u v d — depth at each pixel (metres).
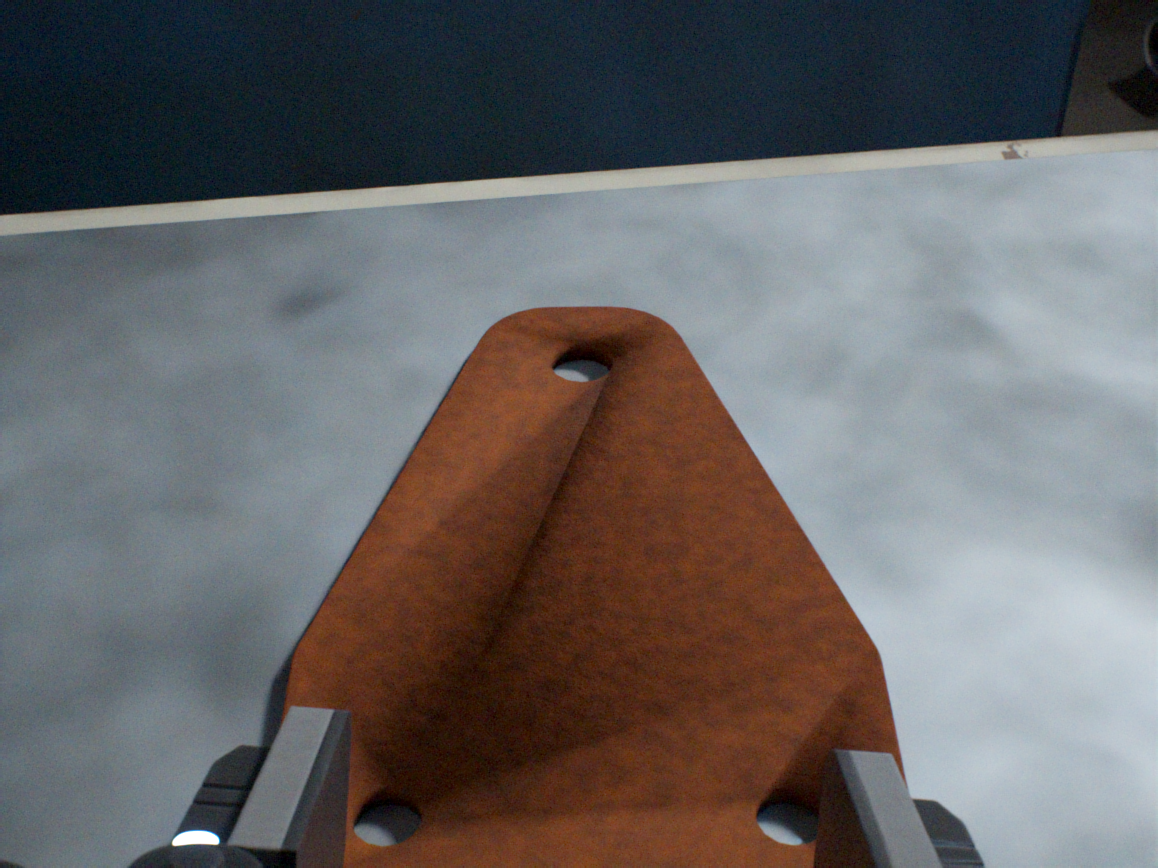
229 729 0.241
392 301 0.324
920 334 0.314
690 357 0.302
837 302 0.322
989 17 0.544
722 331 0.315
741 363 0.307
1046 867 0.221
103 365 0.309
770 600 0.254
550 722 0.236
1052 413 0.295
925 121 0.566
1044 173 0.359
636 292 0.326
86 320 0.320
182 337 0.315
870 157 0.373
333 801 0.176
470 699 0.239
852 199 0.351
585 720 0.236
